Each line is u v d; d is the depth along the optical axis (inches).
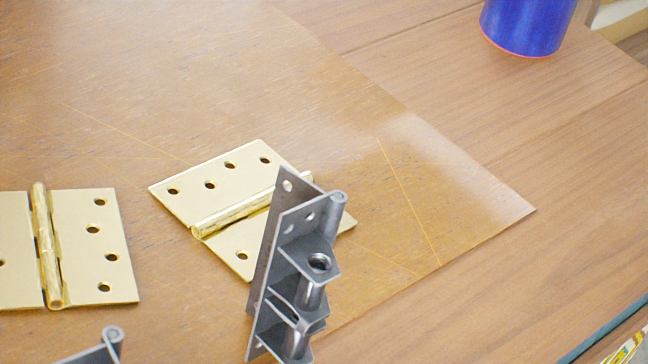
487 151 35.46
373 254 30.83
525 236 32.81
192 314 27.91
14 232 28.42
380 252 30.94
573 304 31.09
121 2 37.29
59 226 28.93
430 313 29.74
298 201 25.49
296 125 34.31
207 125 33.45
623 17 100.81
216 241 29.72
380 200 32.54
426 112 36.32
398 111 35.90
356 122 35.03
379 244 31.17
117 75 34.35
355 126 34.87
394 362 28.22
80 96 33.25
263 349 27.25
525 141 36.28
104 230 29.17
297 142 33.72
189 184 31.12
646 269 32.84
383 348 28.49
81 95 33.29
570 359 39.20
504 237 32.59
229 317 28.09
